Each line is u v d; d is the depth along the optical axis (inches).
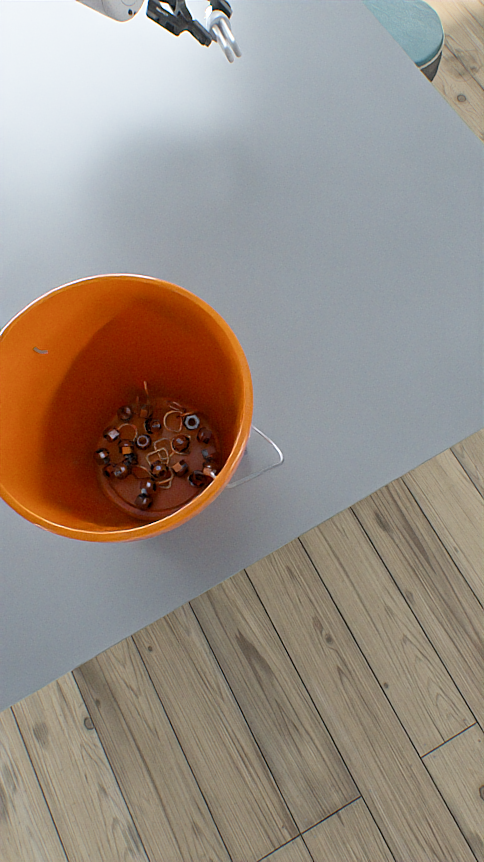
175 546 27.14
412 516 60.00
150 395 27.98
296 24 37.00
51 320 19.93
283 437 28.73
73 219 32.60
